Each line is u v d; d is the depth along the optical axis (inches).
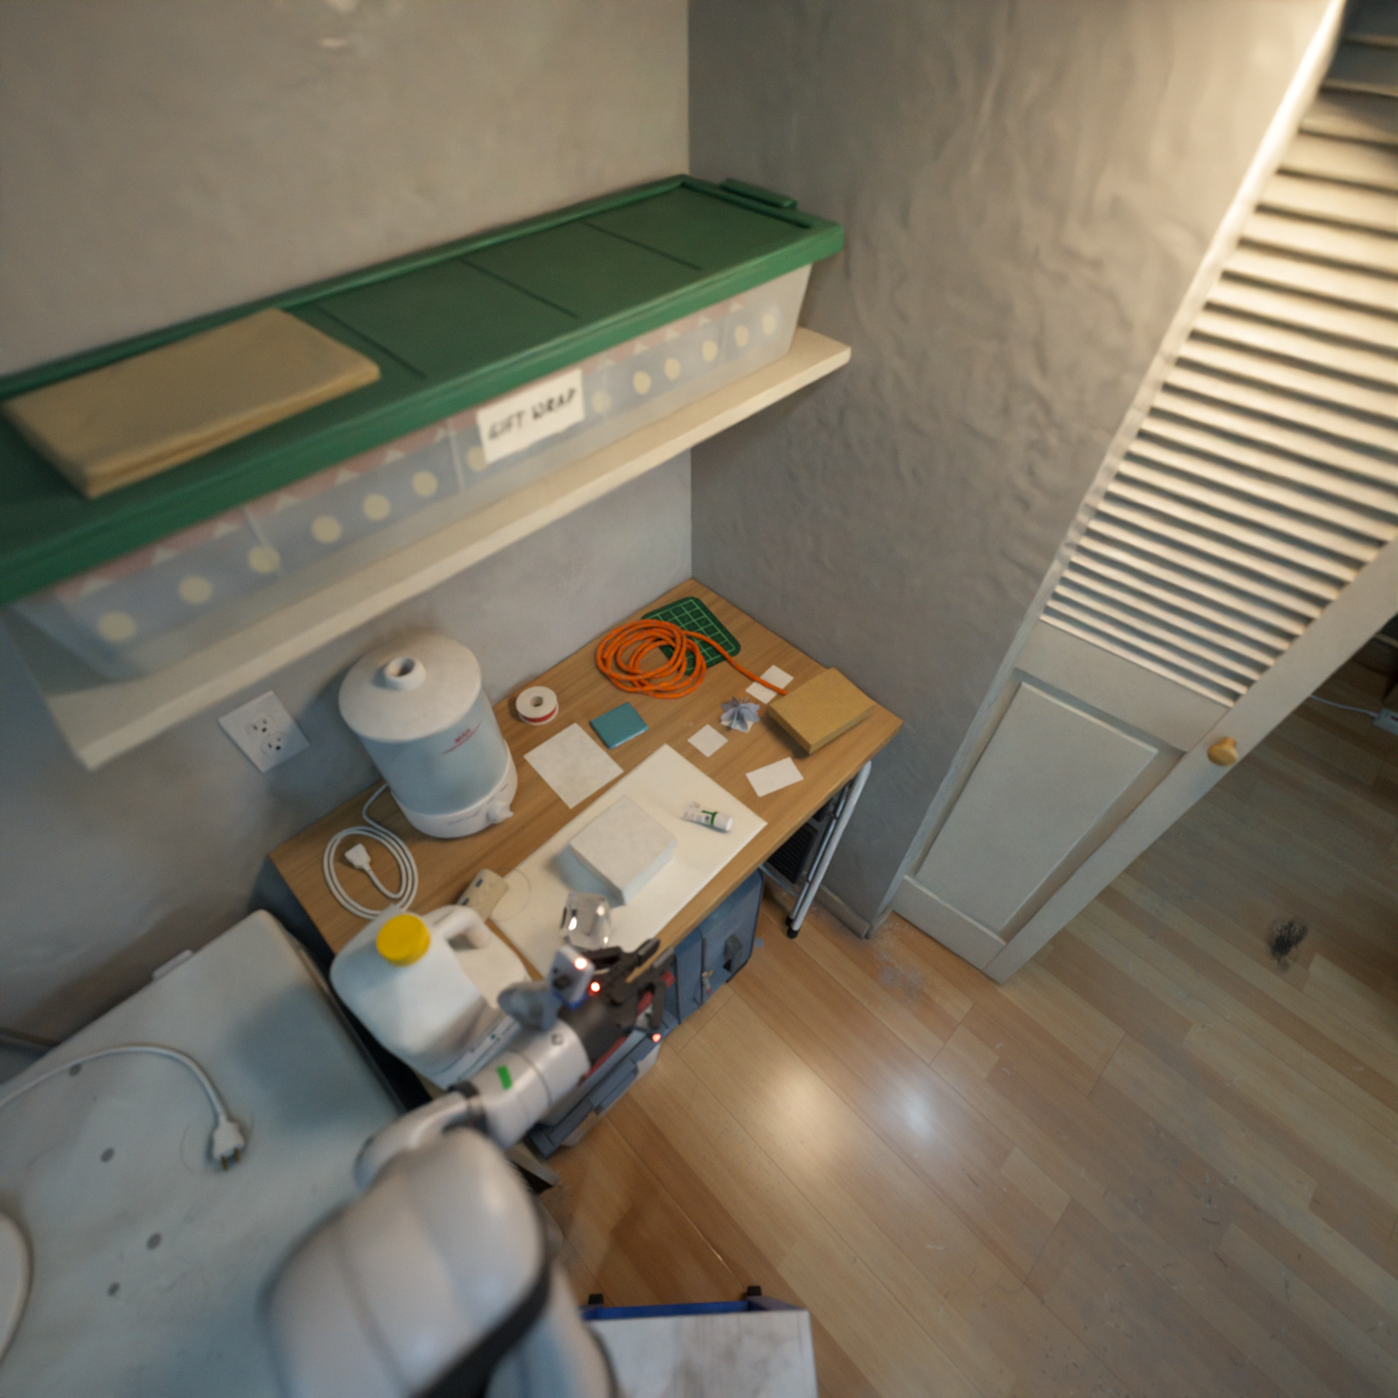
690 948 50.01
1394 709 88.33
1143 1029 64.92
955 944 67.60
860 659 46.95
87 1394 25.53
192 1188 29.35
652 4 29.74
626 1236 55.42
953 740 44.84
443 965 28.50
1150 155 22.70
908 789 51.18
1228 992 66.98
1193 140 21.80
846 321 33.80
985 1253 54.79
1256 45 19.82
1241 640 34.03
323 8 22.72
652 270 27.32
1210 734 37.59
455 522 25.66
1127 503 33.66
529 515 25.94
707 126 33.32
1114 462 30.47
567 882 39.87
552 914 38.71
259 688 34.81
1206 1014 65.75
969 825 55.51
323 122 24.33
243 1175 29.63
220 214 23.79
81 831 32.51
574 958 25.42
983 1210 56.48
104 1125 30.75
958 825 56.40
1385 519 27.83
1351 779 81.87
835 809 57.60
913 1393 49.94
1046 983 67.47
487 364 22.02
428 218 28.32
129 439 19.14
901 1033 64.67
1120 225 24.26
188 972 34.81
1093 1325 52.19
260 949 35.52
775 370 32.76
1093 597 37.47
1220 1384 50.24
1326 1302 53.02
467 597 40.95
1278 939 70.14
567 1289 14.30
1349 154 22.71
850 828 60.24
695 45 31.53
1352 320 24.90
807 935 70.32
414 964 28.03
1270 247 25.41
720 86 31.76
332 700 38.31
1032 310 27.72
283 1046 32.72
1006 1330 52.01
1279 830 77.72
